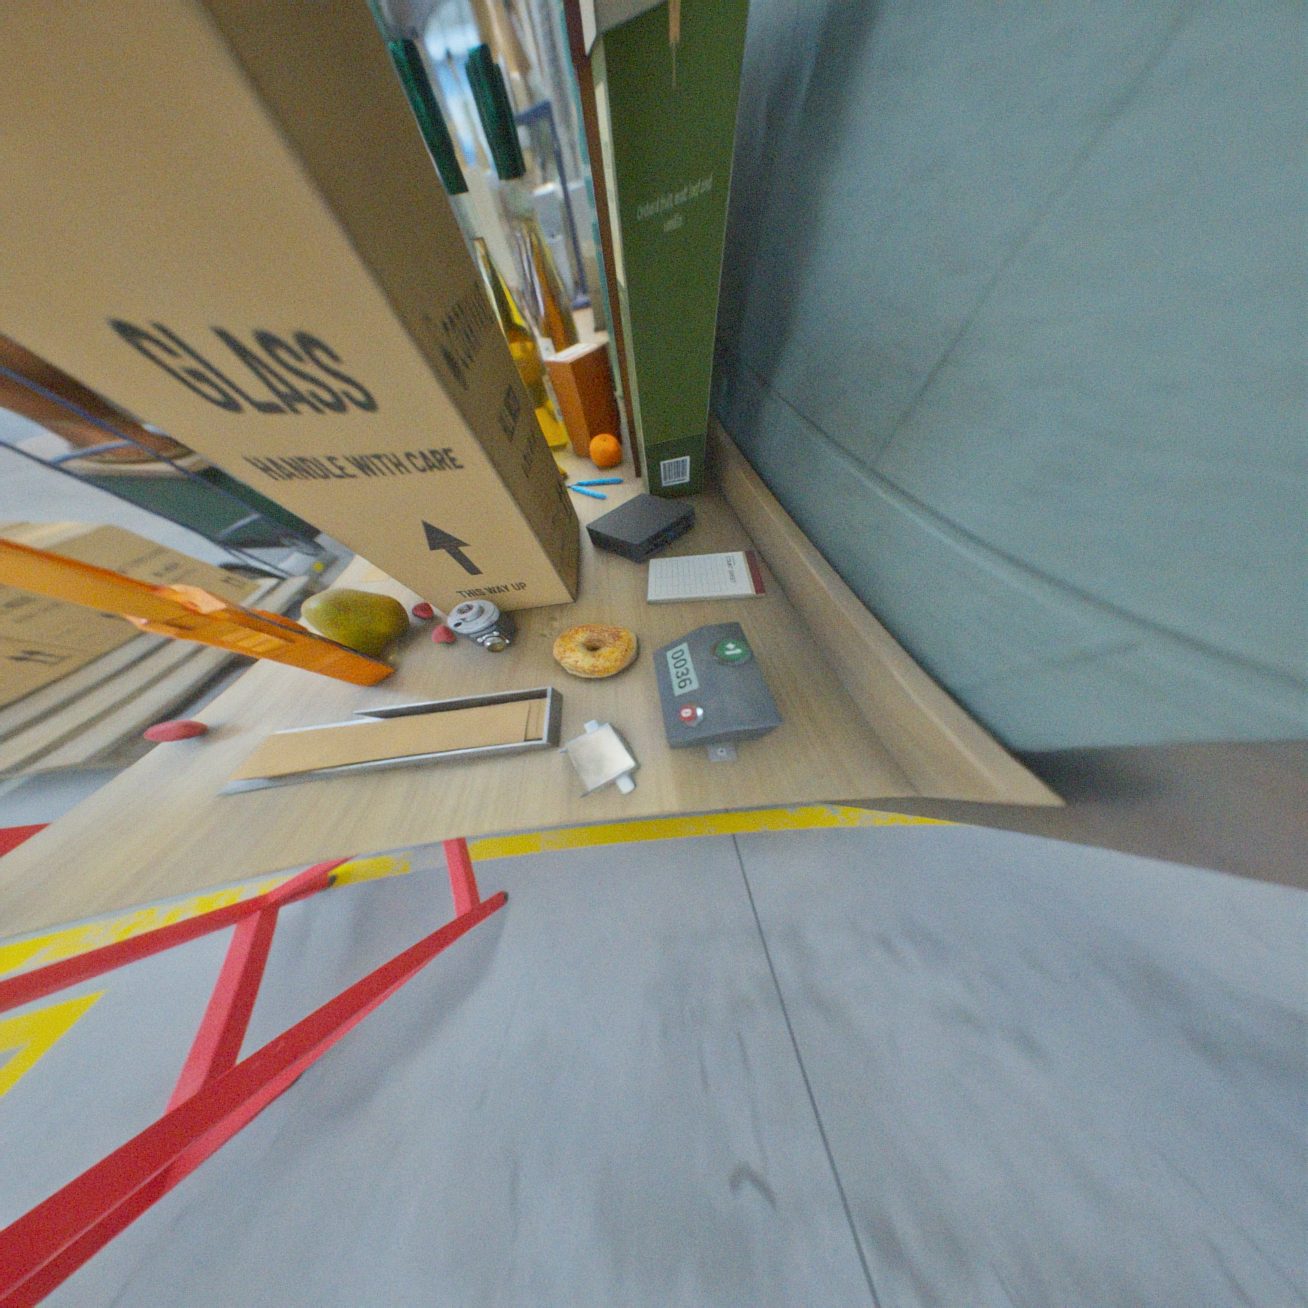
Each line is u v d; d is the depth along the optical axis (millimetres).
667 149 289
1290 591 120
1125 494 140
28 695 1327
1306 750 123
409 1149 668
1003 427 171
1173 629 135
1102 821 163
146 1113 762
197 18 138
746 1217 593
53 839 279
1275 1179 599
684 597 346
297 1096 725
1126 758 150
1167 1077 628
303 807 263
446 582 326
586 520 503
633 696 283
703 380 381
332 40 202
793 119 344
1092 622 149
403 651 364
